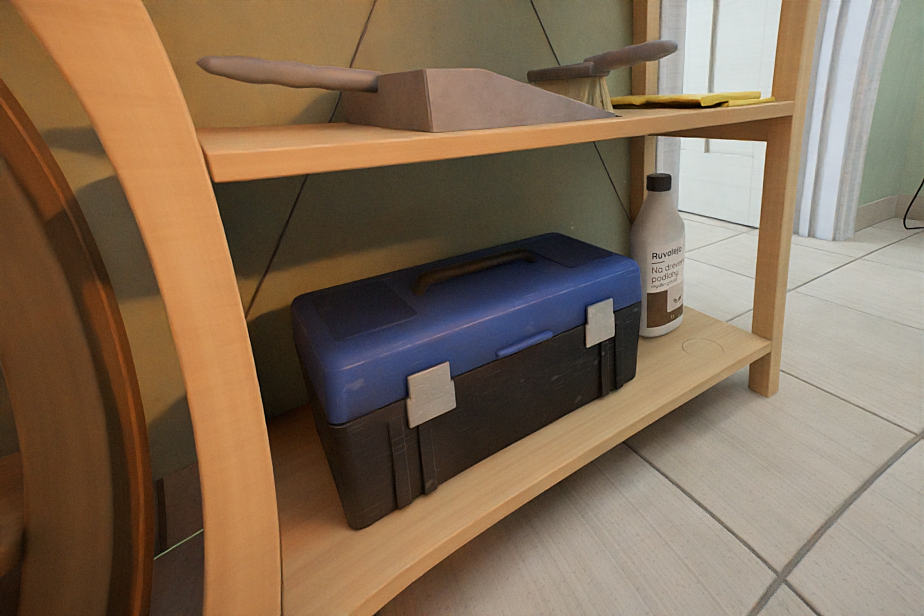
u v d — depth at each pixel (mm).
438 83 374
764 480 609
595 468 631
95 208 495
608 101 624
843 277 1206
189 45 505
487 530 554
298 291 601
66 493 373
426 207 677
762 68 1500
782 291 718
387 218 647
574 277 551
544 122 442
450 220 703
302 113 567
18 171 358
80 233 421
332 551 435
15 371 356
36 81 470
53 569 378
